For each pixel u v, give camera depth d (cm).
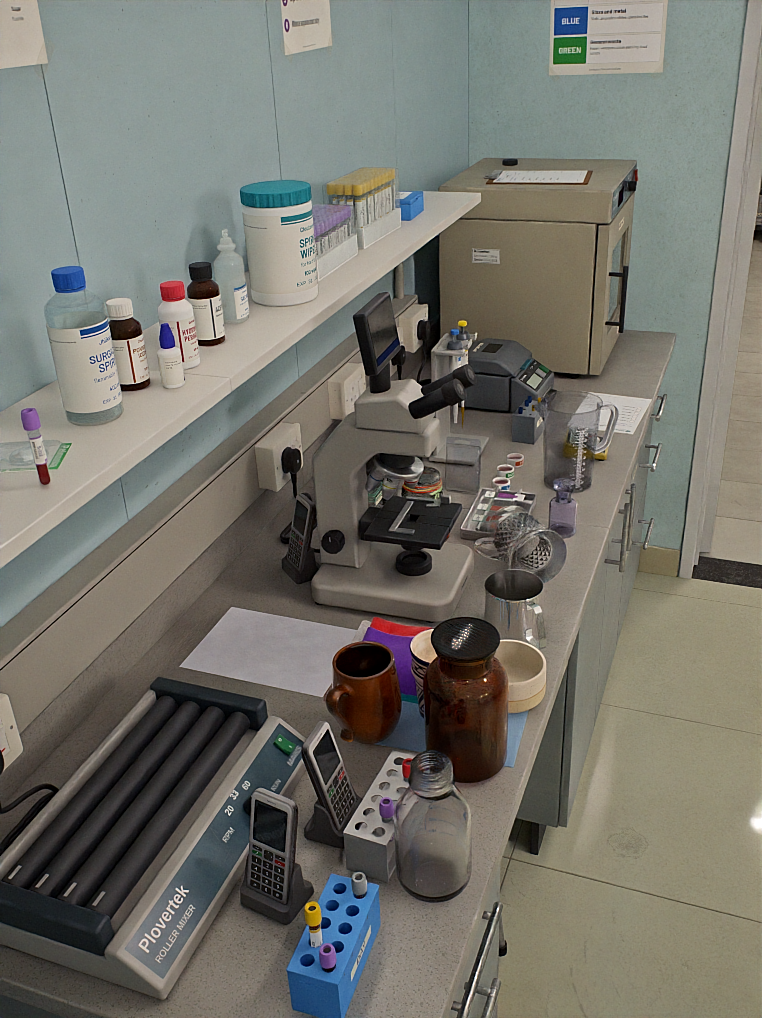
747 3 241.5
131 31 131.8
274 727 128.0
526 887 215.8
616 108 263.4
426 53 239.1
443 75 253.0
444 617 155.1
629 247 262.3
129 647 148.2
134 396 120.2
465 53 267.6
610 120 265.3
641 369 249.7
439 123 255.1
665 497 310.6
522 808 218.3
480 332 247.6
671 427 299.3
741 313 292.5
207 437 165.0
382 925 107.3
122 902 104.4
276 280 148.1
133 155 135.8
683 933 203.9
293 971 95.8
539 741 134.1
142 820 113.2
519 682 133.0
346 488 156.0
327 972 96.5
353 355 207.3
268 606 162.9
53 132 120.3
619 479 197.2
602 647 237.3
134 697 143.6
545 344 243.0
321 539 162.4
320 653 150.8
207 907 107.1
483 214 233.4
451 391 140.7
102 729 137.7
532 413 212.2
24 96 114.9
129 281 138.8
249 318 145.8
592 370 241.9
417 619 157.7
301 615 160.2
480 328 247.1
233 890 112.3
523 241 233.0
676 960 198.4
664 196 269.4
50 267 123.0
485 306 243.9
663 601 309.7
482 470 203.5
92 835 110.9
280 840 106.1
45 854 109.0
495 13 263.2
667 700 268.2
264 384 182.0
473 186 232.0
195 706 129.8
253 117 165.1
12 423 114.4
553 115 269.9
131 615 141.4
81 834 110.6
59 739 134.9
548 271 234.2
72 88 122.4
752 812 231.8
